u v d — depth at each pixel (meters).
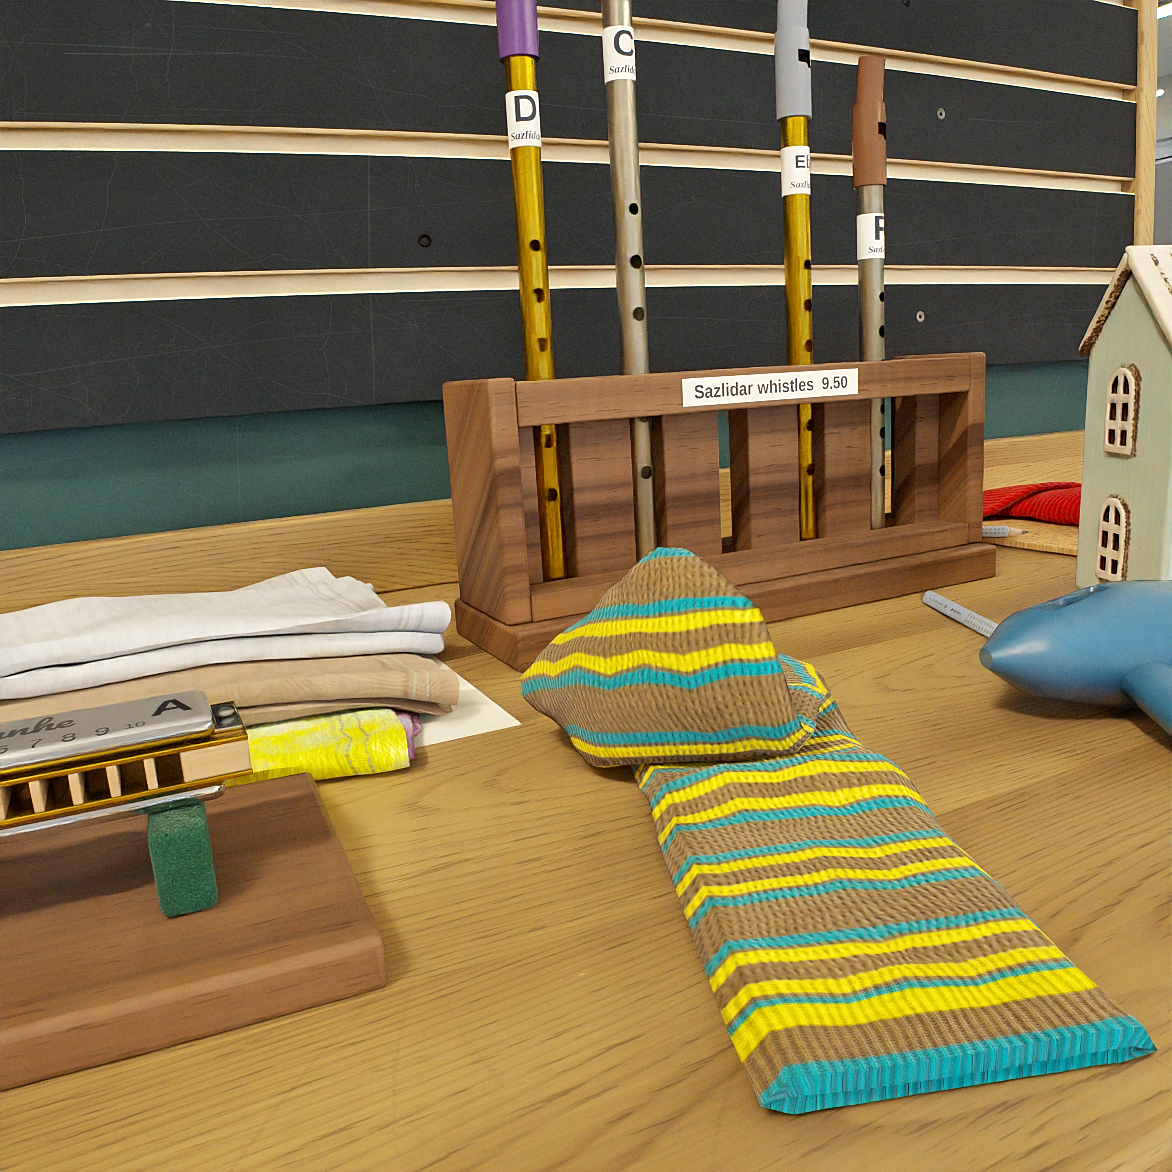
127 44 0.483
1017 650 0.307
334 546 0.557
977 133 0.734
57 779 0.215
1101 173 0.800
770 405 0.450
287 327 0.542
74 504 0.526
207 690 0.315
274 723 0.332
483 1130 0.157
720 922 0.197
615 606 0.278
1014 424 0.827
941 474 0.533
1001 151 0.748
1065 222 0.790
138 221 0.500
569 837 0.259
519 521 0.402
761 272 0.686
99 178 0.489
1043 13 0.745
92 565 0.503
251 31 0.508
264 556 0.541
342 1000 0.194
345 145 0.552
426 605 0.409
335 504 0.588
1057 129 0.770
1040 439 0.794
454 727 0.345
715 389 0.435
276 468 0.570
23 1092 0.170
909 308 0.732
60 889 0.219
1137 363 0.426
